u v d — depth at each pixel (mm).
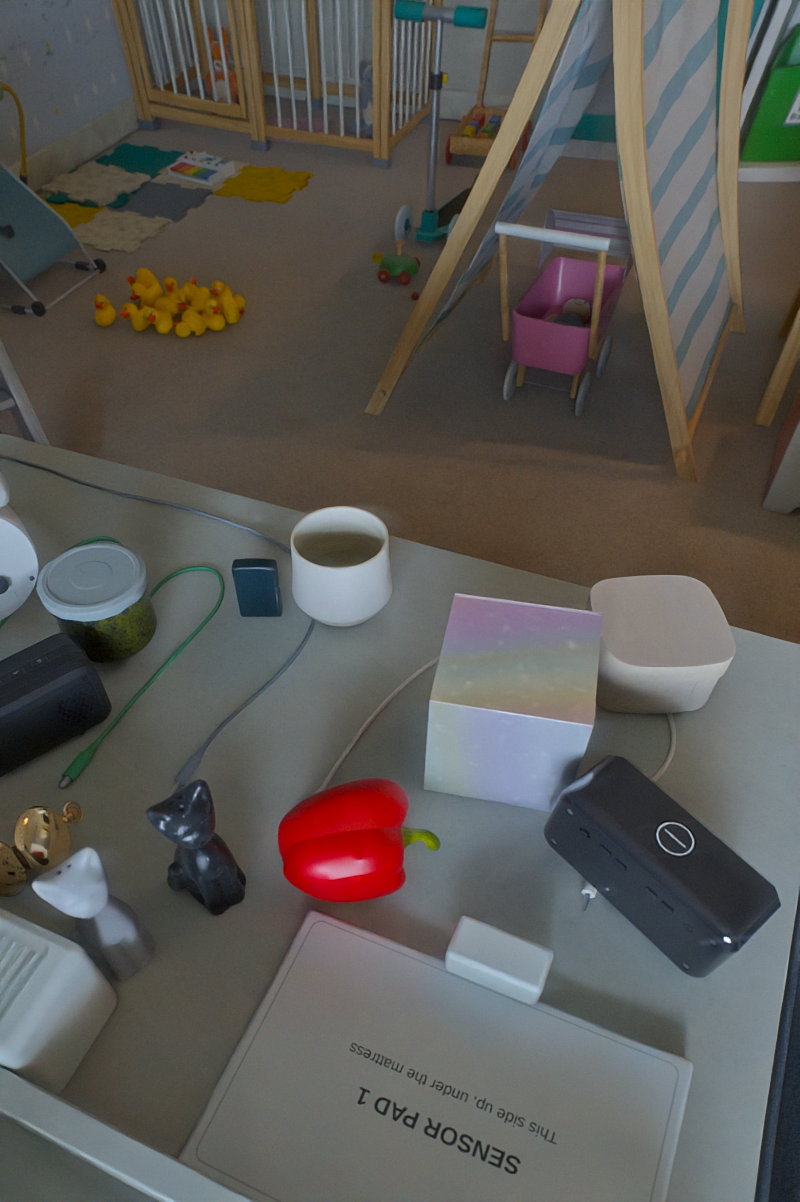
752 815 584
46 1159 459
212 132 3635
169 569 760
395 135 3335
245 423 2228
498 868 563
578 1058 475
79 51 3340
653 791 507
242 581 685
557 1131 452
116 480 845
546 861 566
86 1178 453
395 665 680
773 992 506
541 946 494
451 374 2355
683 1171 447
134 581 639
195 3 3753
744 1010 500
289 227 3019
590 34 1710
